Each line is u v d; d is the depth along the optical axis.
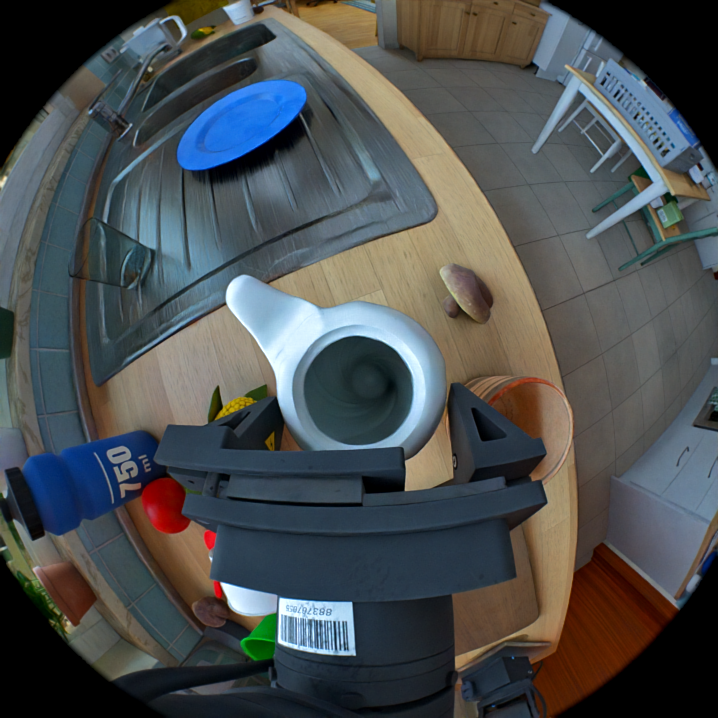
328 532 0.057
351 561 0.054
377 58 1.157
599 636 0.368
